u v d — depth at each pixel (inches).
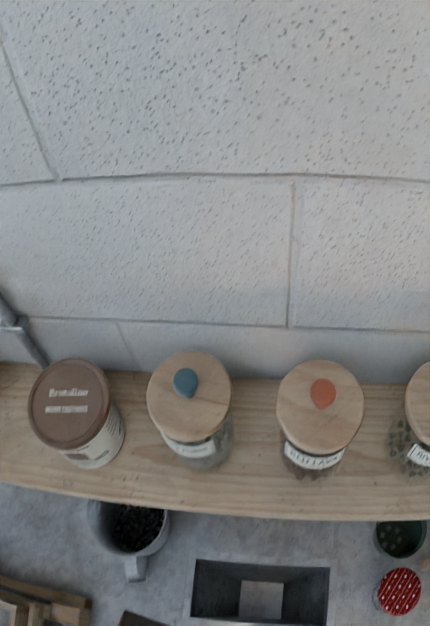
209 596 38.40
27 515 38.82
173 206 16.10
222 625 33.08
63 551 37.07
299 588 39.81
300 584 39.87
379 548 32.67
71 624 32.34
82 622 32.44
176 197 15.75
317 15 10.19
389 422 23.04
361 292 18.60
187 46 11.34
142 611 34.20
